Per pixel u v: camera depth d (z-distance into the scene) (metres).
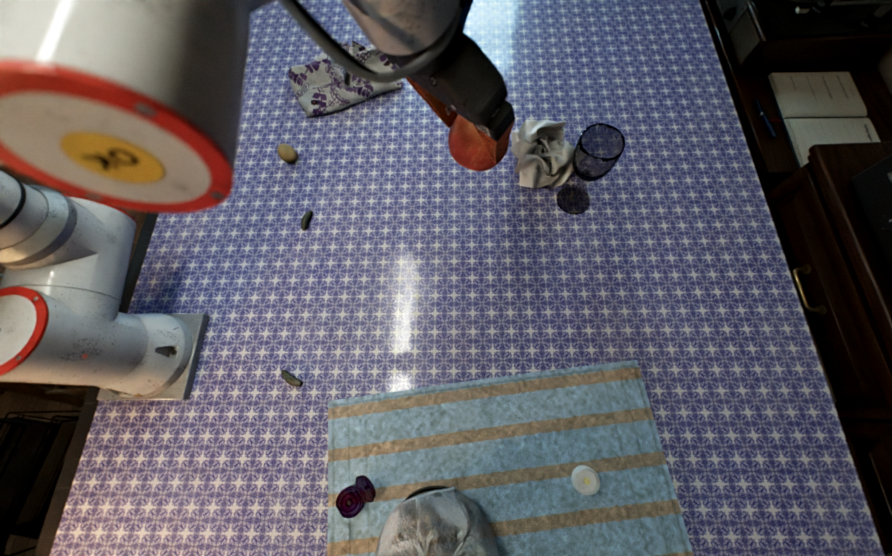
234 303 0.661
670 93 0.795
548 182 0.707
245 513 0.546
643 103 0.788
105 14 0.117
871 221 0.619
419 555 0.427
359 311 0.648
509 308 0.642
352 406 0.590
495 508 0.535
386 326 0.637
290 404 0.598
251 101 0.826
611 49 0.846
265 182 0.749
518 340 0.622
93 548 0.537
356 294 0.659
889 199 0.591
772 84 0.971
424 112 0.799
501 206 0.712
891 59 0.983
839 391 0.676
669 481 0.539
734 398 0.580
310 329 0.640
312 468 0.564
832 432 0.559
